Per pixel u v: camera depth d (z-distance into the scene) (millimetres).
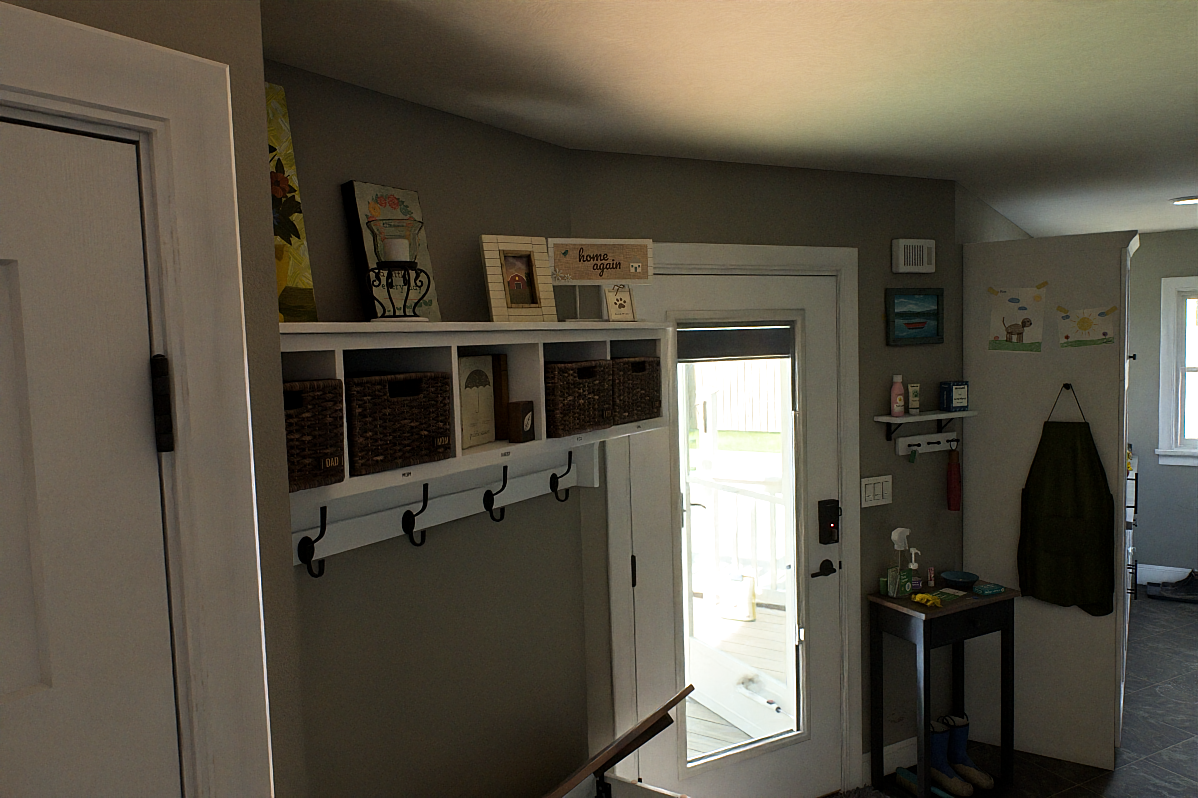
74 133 806
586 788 2719
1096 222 5091
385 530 2012
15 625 765
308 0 1474
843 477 3266
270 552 975
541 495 2583
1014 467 3595
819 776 3303
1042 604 3579
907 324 3378
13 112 749
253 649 938
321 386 1412
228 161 904
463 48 1738
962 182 3535
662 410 2492
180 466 871
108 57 799
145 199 848
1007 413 3593
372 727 2029
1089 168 3307
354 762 1984
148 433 855
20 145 755
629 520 2837
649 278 2485
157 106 844
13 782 757
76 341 796
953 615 3175
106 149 817
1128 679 4370
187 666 888
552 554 2635
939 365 3492
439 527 2212
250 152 946
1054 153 2995
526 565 2525
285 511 991
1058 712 3579
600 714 2837
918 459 3388
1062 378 3472
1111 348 3371
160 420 845
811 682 3260
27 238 760
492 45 1726
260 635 945
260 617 944
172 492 876
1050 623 3568
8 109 745
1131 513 4116
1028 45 1830
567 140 2569
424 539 2050
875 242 3294
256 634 941
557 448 2049
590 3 1525
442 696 2230
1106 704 3480
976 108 2344
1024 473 3576
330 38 1659
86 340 804
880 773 3373
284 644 992
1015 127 2583
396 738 2094
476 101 2123
